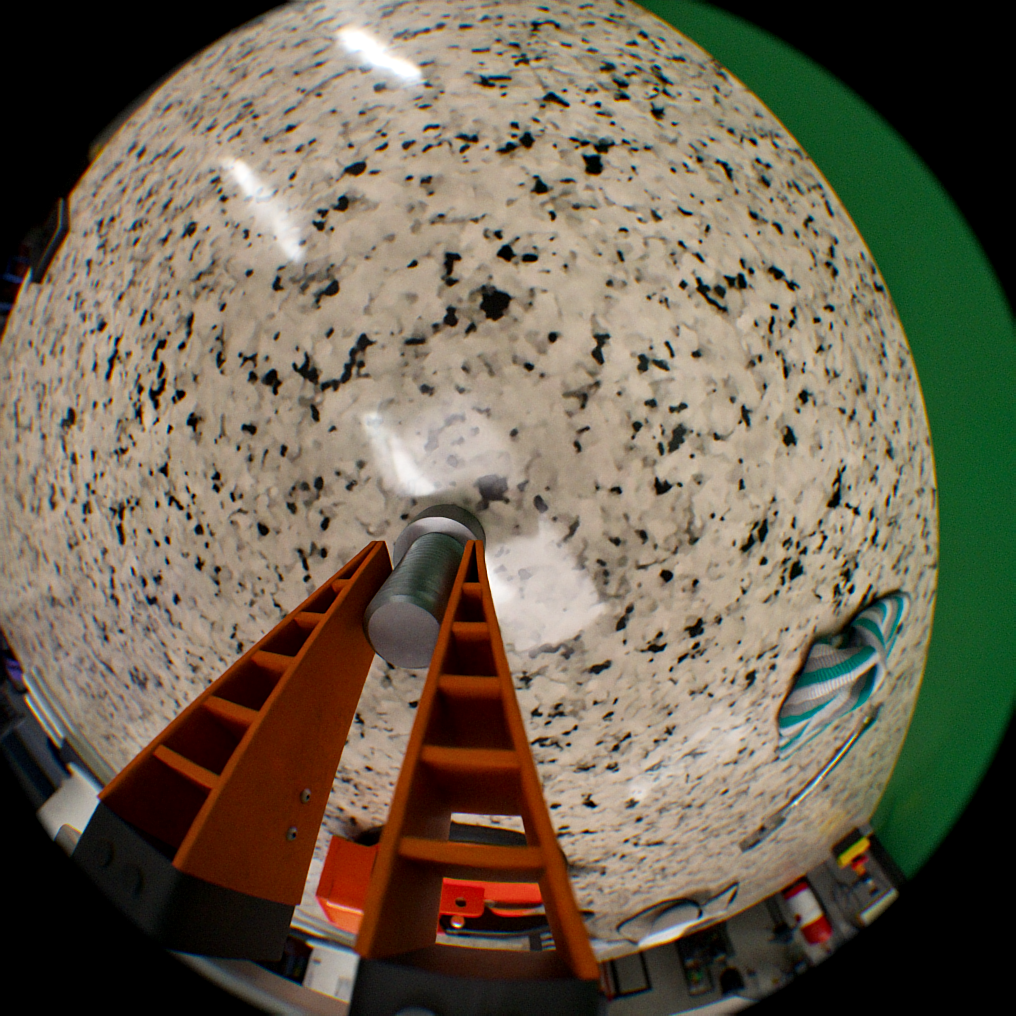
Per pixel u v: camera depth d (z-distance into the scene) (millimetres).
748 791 183
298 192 98
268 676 53
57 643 158
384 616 68
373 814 176
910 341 104
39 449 116
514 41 74
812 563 138
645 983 1208
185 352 113
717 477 128
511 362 119
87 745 191
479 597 72
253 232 101
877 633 125
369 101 86
